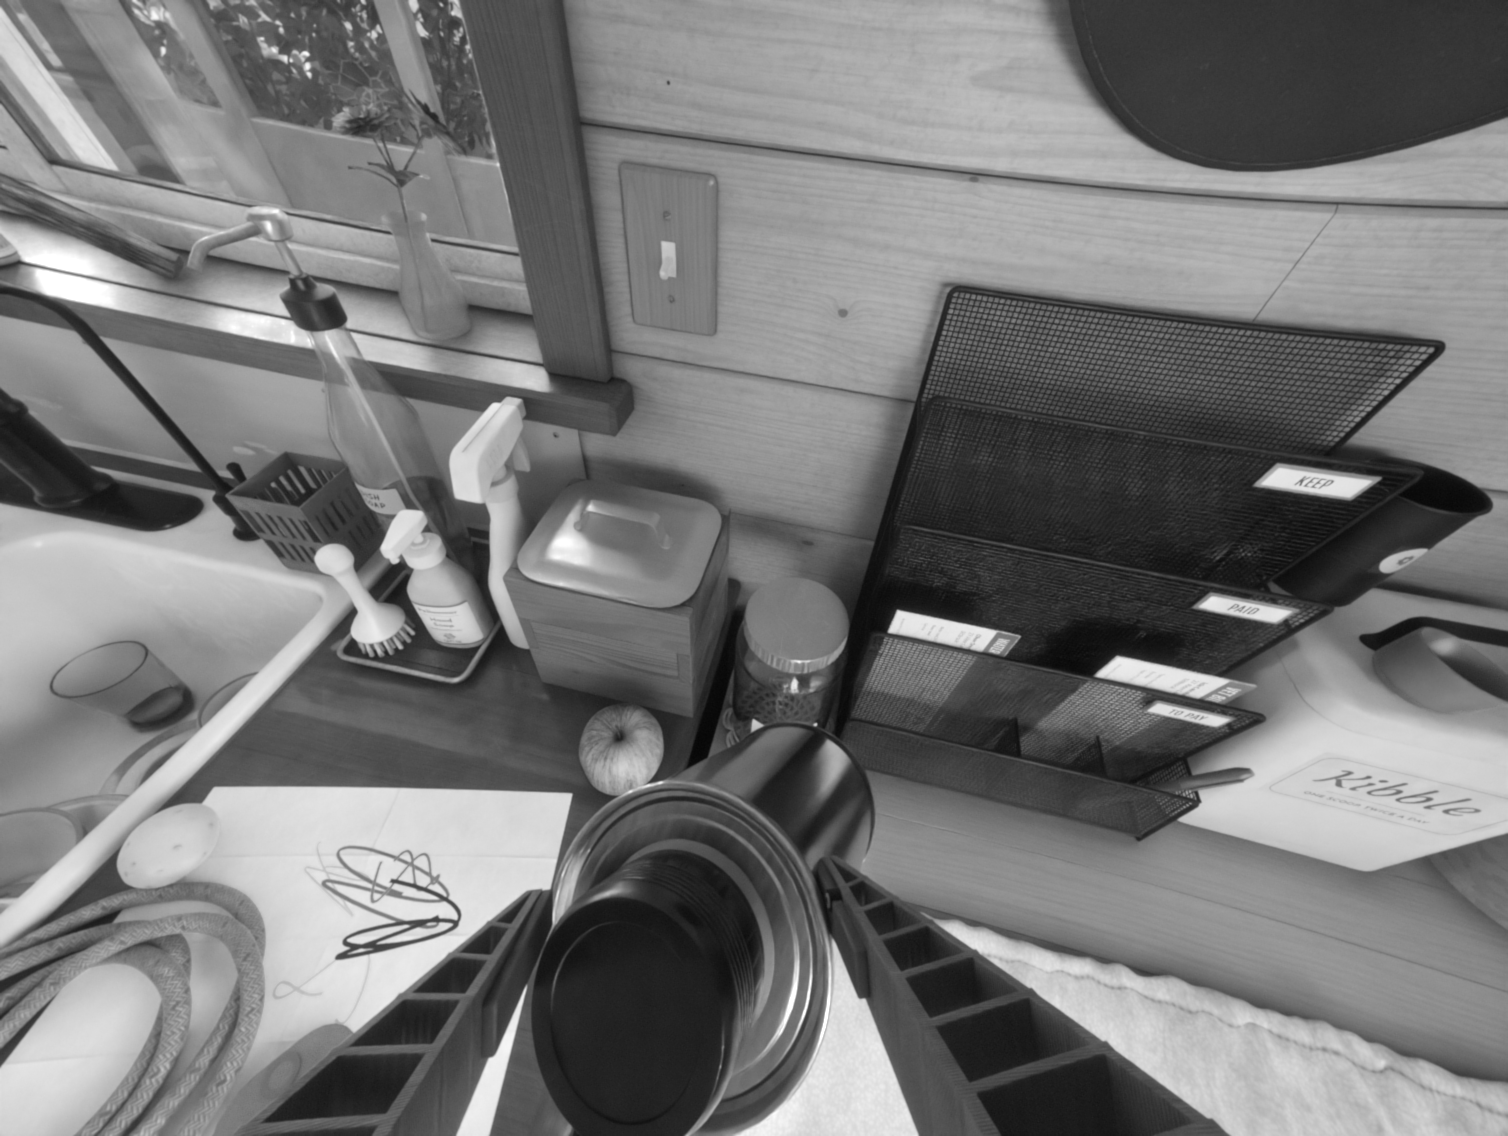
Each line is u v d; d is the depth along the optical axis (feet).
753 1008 0.318
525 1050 1.293
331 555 1.664
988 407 1.283
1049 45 1.062
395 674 1.901
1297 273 1.221
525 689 1.891
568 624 1.625
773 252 1.402
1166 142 1.103
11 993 1.321
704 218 1.363
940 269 1.347
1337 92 1.022
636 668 1.713
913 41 1.093
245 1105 1.217
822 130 1.213
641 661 1.679
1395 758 1.425
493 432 1.527
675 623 1.507
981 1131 0.179
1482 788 1.431
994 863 1.735
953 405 1.576
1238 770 1.528
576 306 1.550
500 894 1.486
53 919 1.436
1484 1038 1.571
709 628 1.832
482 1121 1.221
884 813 1.816
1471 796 1.457
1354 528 1.346
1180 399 1.386
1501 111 0.996
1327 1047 1.493
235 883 1.483
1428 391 1.329
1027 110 1.125
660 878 0.323
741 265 1.439
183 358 2.082
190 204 2.036
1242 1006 1.521
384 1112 0.232
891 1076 1.386
